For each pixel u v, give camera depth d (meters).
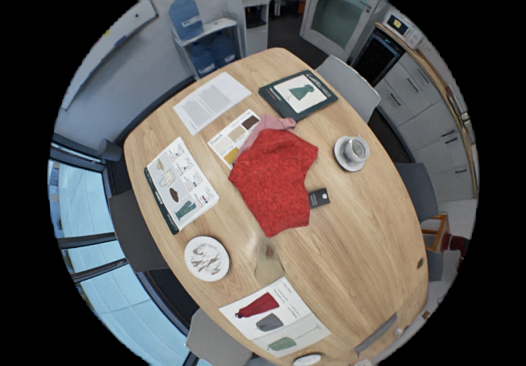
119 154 1.144
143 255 0.366
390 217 0.382
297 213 0.349
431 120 0.671
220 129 0.430
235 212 0.386
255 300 0.337
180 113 0.443
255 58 0.495
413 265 0.340
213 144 0.419
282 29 1.597
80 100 0.405
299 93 0.441
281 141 0.380
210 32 0.733
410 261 0.345
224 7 0.686
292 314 0.322
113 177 1.144
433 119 0.641
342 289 0.342
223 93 0.456
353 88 0.491
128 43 0.453
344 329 0.304
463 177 0.434
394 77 0.809
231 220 0.382
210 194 0.391
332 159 0.415
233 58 1.167
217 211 0.386
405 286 0.322
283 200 0.352
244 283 0.350
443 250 0.412
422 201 0.415
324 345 0.289
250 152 0.376
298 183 0.381
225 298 0.339
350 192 0.398
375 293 0.331
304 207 0.351
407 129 1.025
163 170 0.402
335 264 0.359
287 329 0.309
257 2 0.594
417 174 0.408
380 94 1.104
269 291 0.343
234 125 0.431
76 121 0.487
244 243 0.371
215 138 0.423
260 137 0.386
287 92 0.441
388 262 0.352
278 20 1.688
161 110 0.448
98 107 0.672
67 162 0.490
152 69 0.885
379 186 0.401
